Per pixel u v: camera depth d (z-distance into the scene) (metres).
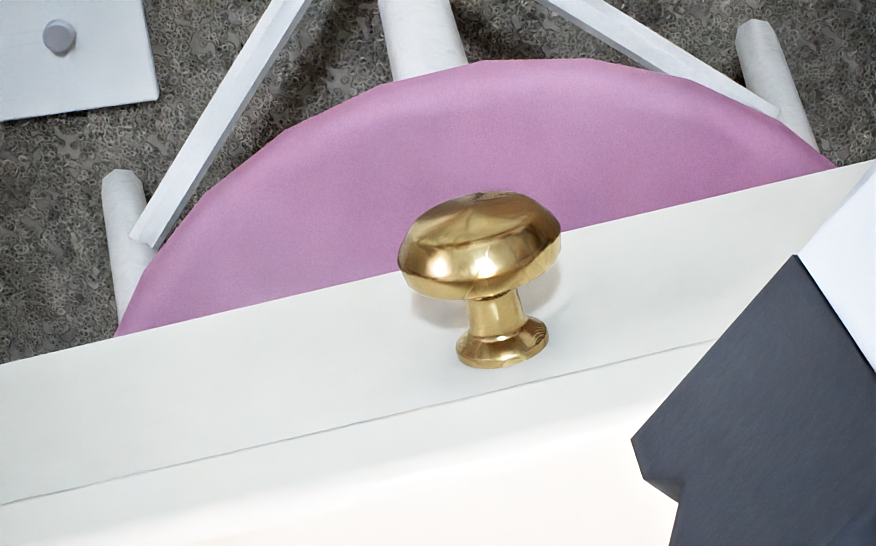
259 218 0.584
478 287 0.338
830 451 0.052
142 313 0.597
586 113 0.577
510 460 0.284
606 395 0.290
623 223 0.405
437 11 0.672
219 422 0.359
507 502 0.286
